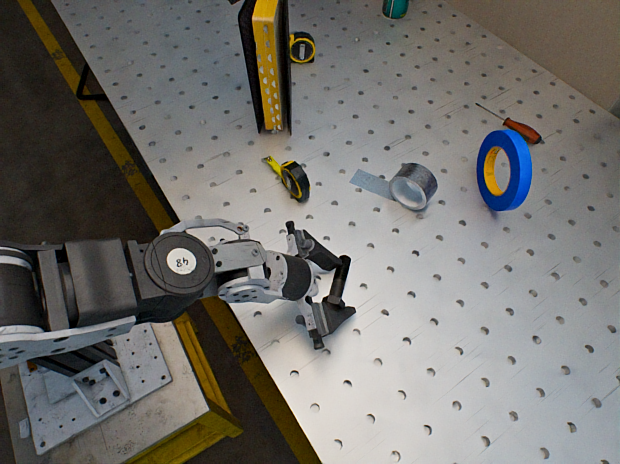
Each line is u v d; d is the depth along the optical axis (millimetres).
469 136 773
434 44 923
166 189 697
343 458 489
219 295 423
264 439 1121
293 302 592
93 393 719
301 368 543
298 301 498
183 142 754
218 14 973
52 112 1779
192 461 1091
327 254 578
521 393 531
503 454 494
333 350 557
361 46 915
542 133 780
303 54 855
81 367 673
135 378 743
